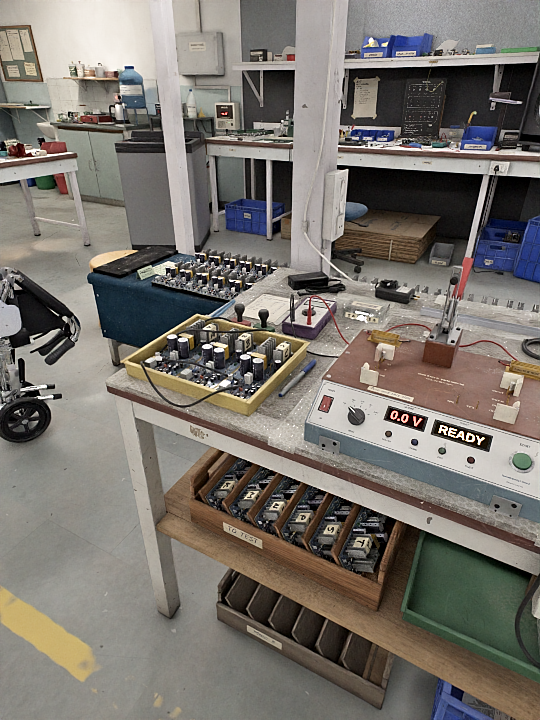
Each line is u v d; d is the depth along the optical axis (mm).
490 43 3649
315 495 1090
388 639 870
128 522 1554
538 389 734
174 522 1097
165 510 1116
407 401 706
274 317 1157
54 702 1116
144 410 904
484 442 648
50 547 1475
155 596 1256
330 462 719
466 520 641
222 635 1239
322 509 1010
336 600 933
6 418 1815
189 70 4797
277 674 1160
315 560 934
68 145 5456
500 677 819
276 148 3903
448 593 943
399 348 847
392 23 3891
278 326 1122
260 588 1248
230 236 4471
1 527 1544
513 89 3703
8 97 6323
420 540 1012
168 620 1274
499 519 626
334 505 1043
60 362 2447
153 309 2066
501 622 895
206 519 1063
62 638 1238
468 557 1013
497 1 3529
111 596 1334
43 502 1632
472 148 3373
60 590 1352
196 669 1170
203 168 4119
